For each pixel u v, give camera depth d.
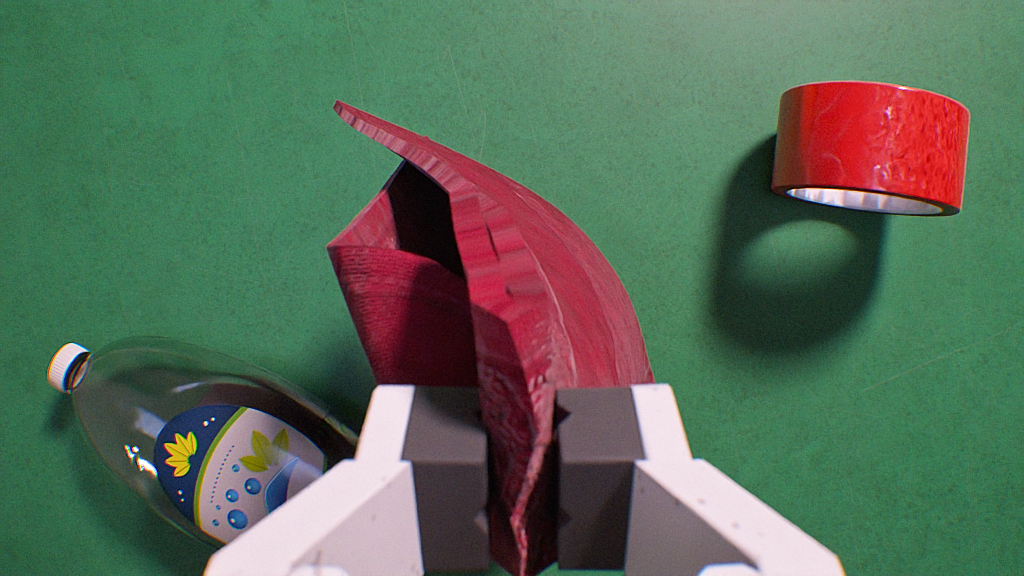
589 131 0.475
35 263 0.486
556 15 0.471
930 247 0.474
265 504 0.425
